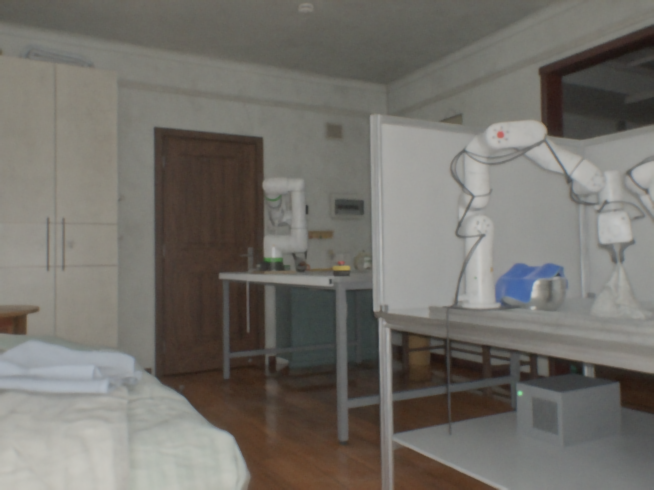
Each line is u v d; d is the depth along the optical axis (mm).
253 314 5217
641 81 6576
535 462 2025
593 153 2945
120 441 1073
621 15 3717
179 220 4944
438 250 2530
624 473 1919
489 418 2581
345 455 2800
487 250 1914
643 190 1504
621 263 1939
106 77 4102
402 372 4825
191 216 4987
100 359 1537
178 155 4962
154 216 4834
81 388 1288
